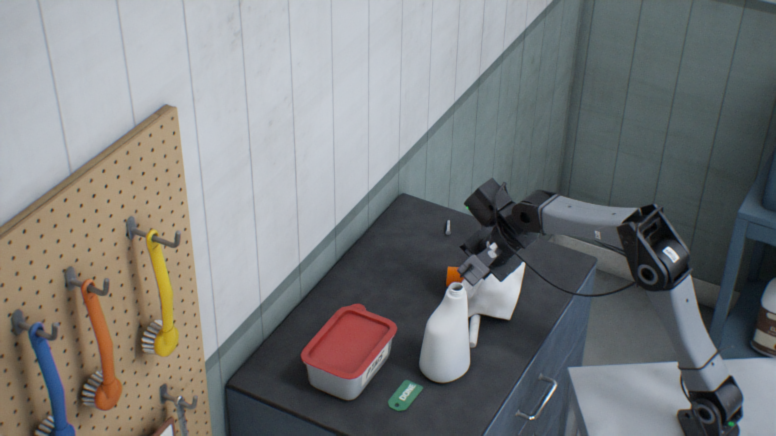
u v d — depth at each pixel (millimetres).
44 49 1520
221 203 2015
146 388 1947
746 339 3433
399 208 2643
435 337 2161
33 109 1536
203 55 1833
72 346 1731
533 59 3240
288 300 2358
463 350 2195
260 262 2205
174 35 1752
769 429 2174
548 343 2360
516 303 2399
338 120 2309
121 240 1755
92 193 1660
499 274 2263
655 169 3667
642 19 3420
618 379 2265
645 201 3747
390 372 2243
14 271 1568
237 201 2061
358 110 2374
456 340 2171
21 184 1560
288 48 2055
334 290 2424
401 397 2190
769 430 2172
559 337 2427
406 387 2210
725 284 3147
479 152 3087
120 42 1648
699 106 3480
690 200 3666
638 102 3570
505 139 3240
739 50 3330
